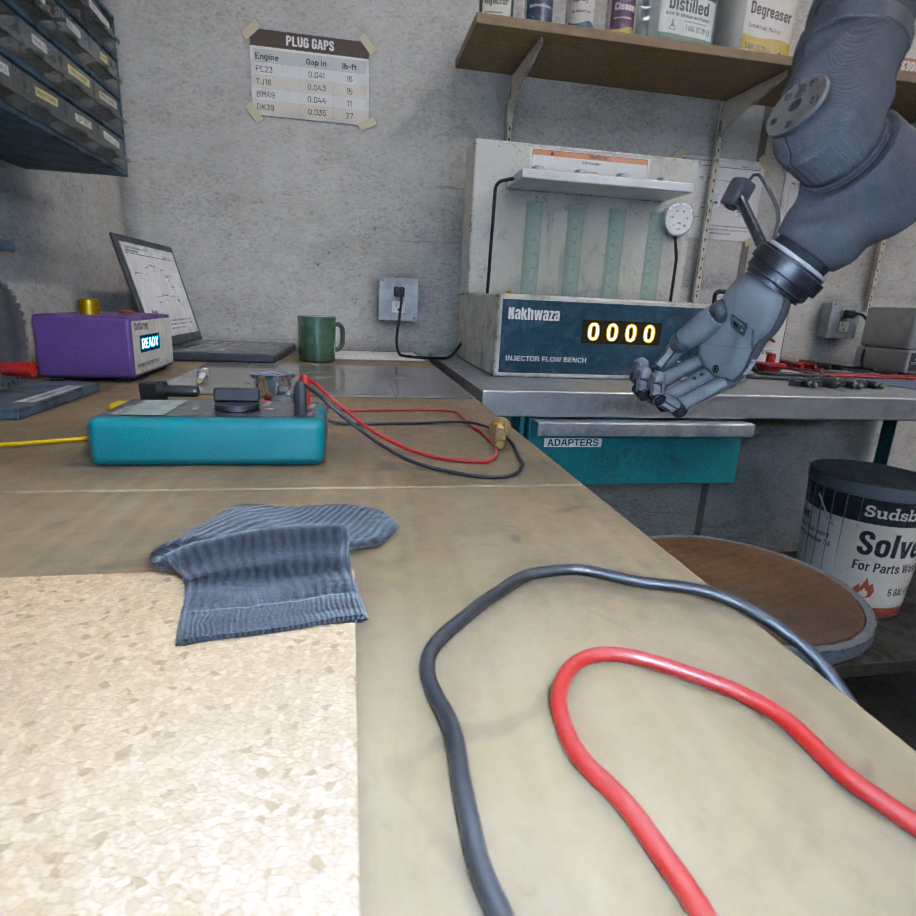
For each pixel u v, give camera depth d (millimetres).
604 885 140
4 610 239
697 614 268
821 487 1534
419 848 147
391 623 249
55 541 313
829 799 168
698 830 156
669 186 1253
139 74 1314
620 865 145
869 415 1084
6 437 518
